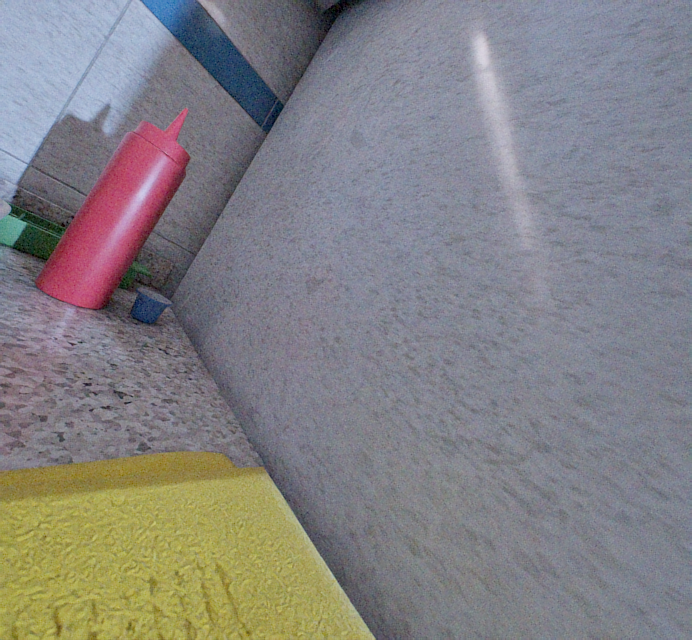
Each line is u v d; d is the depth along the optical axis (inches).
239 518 4.31
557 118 6.88
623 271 5.04
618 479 4.19
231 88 17.97
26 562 2.60
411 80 11.25
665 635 3.50
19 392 5.39
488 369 5.78
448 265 7.21
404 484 5.95
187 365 10.47
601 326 4.95
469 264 6.88
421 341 6.90
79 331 8.57
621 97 6.15
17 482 3.35
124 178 9.71
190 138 17.54
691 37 5.75
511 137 7.47
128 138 9.76
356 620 3.81
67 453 4.79
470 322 6.35
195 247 19.75
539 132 7.03
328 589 4.01
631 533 3.94
